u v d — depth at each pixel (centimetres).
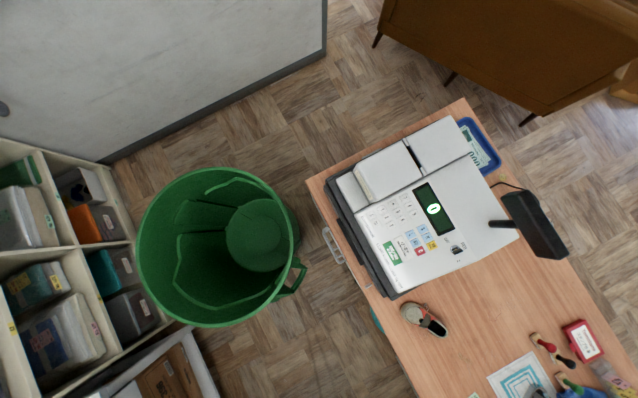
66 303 114.6
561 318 78.2
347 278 167.4
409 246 65.7
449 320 78.5
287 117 180.7
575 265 166.9
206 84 153.1
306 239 170.6
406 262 66.0
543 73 132.1
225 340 163.8
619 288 164.9
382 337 163.0
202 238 138.2
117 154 171.9
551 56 122.7
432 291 79.5
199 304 103.2
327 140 178.4
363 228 69.1
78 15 90.8
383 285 69.8
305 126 179.8
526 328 78.0
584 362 75.0
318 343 162.9
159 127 168.0
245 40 137.2
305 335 163.6
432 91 181.8
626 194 171.9
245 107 181.9
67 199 164.2
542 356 77.0
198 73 142.2
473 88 181.7
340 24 188.6
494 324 78.2
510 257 80.5
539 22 112.7
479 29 129.5
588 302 78.6
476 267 80.2
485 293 79.3
